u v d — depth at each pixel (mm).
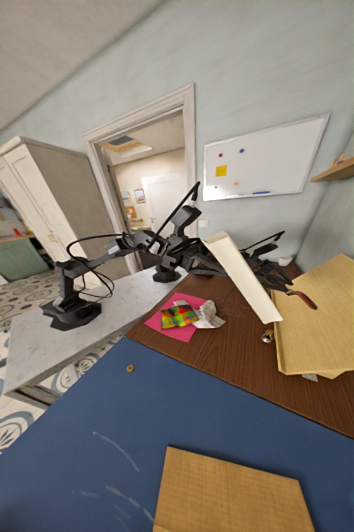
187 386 350
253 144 857
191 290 755
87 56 942
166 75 854
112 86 995
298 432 270
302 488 217
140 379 371
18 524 204
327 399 312
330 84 651
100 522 202
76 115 1211
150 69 869
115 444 269
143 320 570
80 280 1997
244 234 1177
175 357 420
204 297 690
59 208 1274
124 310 705
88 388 359
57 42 856
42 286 2235
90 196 1475
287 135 782
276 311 198
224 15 666
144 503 213
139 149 2504
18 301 1870
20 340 569
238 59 717
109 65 939
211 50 736
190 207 242
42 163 1116
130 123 1069
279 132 788
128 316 662
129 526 198
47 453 264
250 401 316
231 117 838
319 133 734
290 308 512
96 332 584
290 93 709
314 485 219
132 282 978
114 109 1068
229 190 1041
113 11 739
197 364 398
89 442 274
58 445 272
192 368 388
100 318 661
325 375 348
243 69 727
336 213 671
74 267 451
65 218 1323
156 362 410
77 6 713
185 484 224
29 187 1300
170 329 518
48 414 316
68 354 499
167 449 258
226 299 665
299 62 653
